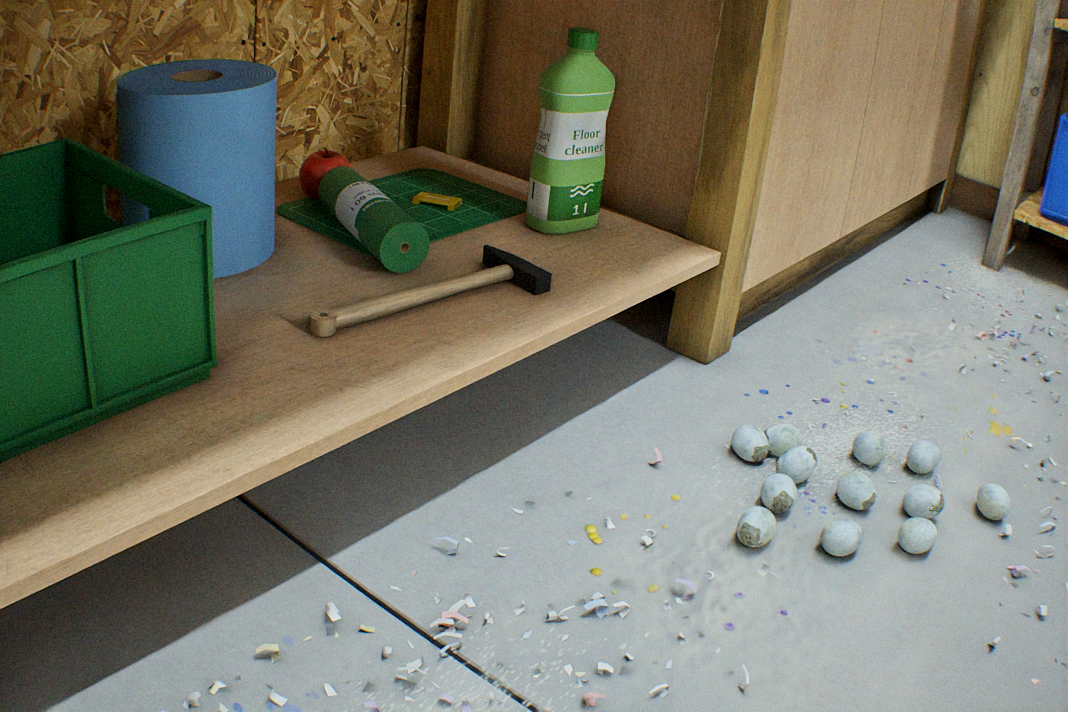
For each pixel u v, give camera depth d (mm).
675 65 1341
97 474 750
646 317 1503
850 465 1184
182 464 778
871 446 1162
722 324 1373
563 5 1428
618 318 1491
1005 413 1340
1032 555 1036
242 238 1097
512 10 1492
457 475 1098
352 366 948
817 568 1001
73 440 787
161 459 780
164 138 1006
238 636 839
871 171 1669
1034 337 1603
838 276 1741
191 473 769
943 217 2162
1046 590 978
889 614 939
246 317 1017
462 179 1462
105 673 771
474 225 1298
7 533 669
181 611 856
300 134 1465
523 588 942
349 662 830
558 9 1436
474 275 1115
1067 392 1423
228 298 1052
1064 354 1553
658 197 1432
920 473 1170
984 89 2100
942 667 869
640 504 1080
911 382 1399
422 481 1081
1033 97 1708
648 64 1369
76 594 851
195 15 1233
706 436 1217
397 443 1142
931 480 1167
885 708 820
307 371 931
